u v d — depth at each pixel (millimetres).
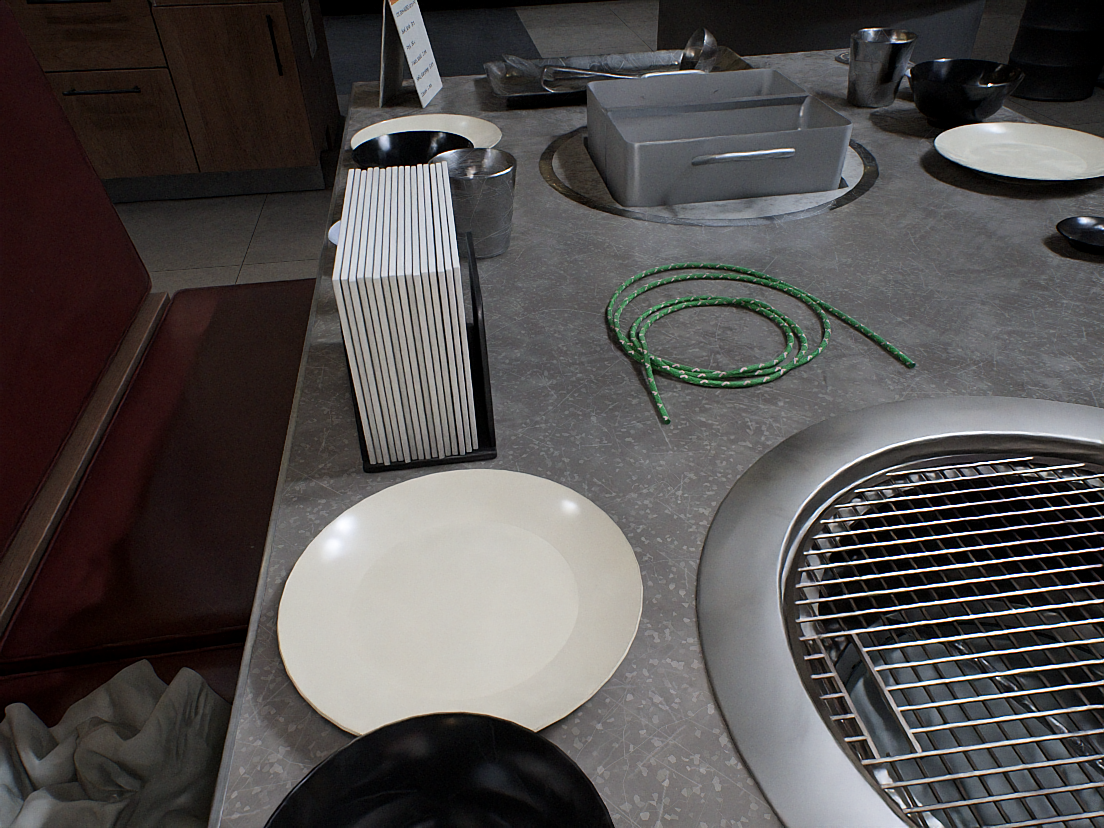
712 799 319
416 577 406
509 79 1167
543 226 765
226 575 816
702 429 508
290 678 348
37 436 917
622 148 780
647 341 594
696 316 621
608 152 850
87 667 741
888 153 892
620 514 448
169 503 904
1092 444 484
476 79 1191
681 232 745
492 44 4626
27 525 888
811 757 329
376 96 1132
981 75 967
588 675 348
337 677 354
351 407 537
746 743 334
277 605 403
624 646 356
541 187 845
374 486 473
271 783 330
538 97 1059
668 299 644
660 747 337
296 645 364
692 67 1127
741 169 793
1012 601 566
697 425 511
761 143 780
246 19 2512
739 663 365
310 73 2878
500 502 442
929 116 944
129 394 1087
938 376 547
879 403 525
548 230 757
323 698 341
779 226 749
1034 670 373
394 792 291
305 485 475
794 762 327
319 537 415
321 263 713
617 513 449
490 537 427
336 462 492
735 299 628
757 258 698
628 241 733
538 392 545
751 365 550
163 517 886
